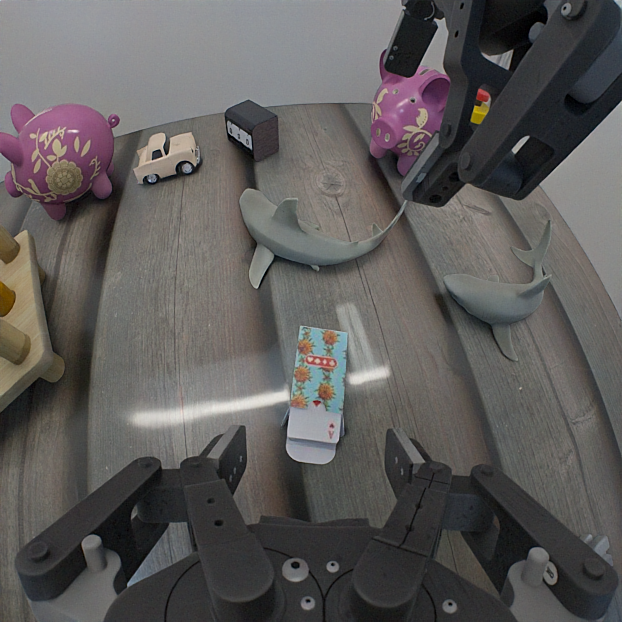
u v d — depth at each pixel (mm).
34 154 211
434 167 101
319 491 192
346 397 225
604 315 281
